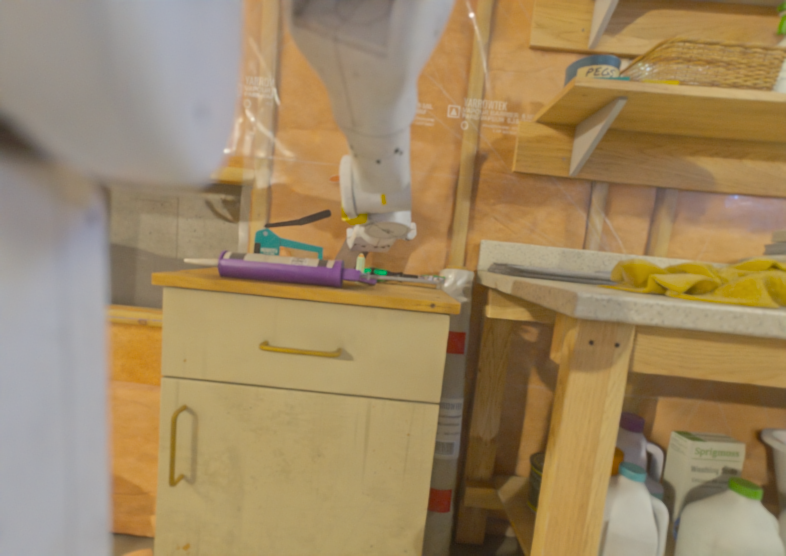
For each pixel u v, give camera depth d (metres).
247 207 1.224
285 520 0.733
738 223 1.104
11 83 0.084
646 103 0.877
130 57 0.082
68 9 0.073
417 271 1.117
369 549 0.738
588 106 0.920
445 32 1.053
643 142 1.055
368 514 0.730
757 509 0.677
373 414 0.707
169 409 0.710
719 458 0.999
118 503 1.073
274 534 0.737
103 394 0.182
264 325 0.691
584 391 0.570
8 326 0.119
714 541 0.670
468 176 1.090
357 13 0.305
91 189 0.159
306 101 1.072
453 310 0.672
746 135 1.018
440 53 1.063
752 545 0.650
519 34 1.054
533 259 1.091
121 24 0.078
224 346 0.696
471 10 1.062
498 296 1.042
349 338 0.692
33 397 0.133
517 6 1.062
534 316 1.048
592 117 0.965
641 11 1.018
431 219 1.106
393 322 0.688
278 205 1.101
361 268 0.860
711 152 1.056
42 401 0.138
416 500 0.726
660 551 0.702
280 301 0.685
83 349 0.161
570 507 0.591
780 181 1.064
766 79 0.853
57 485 0.151
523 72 1.054
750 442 1.181
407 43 0.279
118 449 1.079
